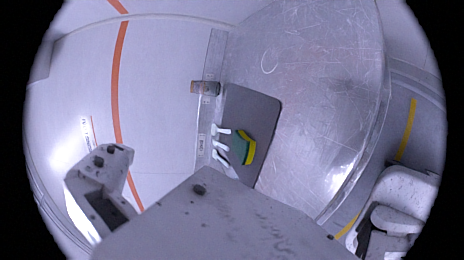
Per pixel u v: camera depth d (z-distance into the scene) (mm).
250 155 330
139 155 726
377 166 484
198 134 732
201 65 681
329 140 156
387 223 132
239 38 444
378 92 86
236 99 445
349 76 121
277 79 262
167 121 729
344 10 92
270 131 278
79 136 466
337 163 141
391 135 405
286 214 55
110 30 359
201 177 52
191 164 905
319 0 125
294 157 217
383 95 349
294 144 220
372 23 60
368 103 100
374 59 80
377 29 58
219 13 497
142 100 622
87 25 229
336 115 146
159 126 719
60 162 364
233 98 470
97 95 474
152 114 676
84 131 481
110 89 508
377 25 54
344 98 133
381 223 157
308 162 188
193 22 556
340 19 106
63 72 244
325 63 154
